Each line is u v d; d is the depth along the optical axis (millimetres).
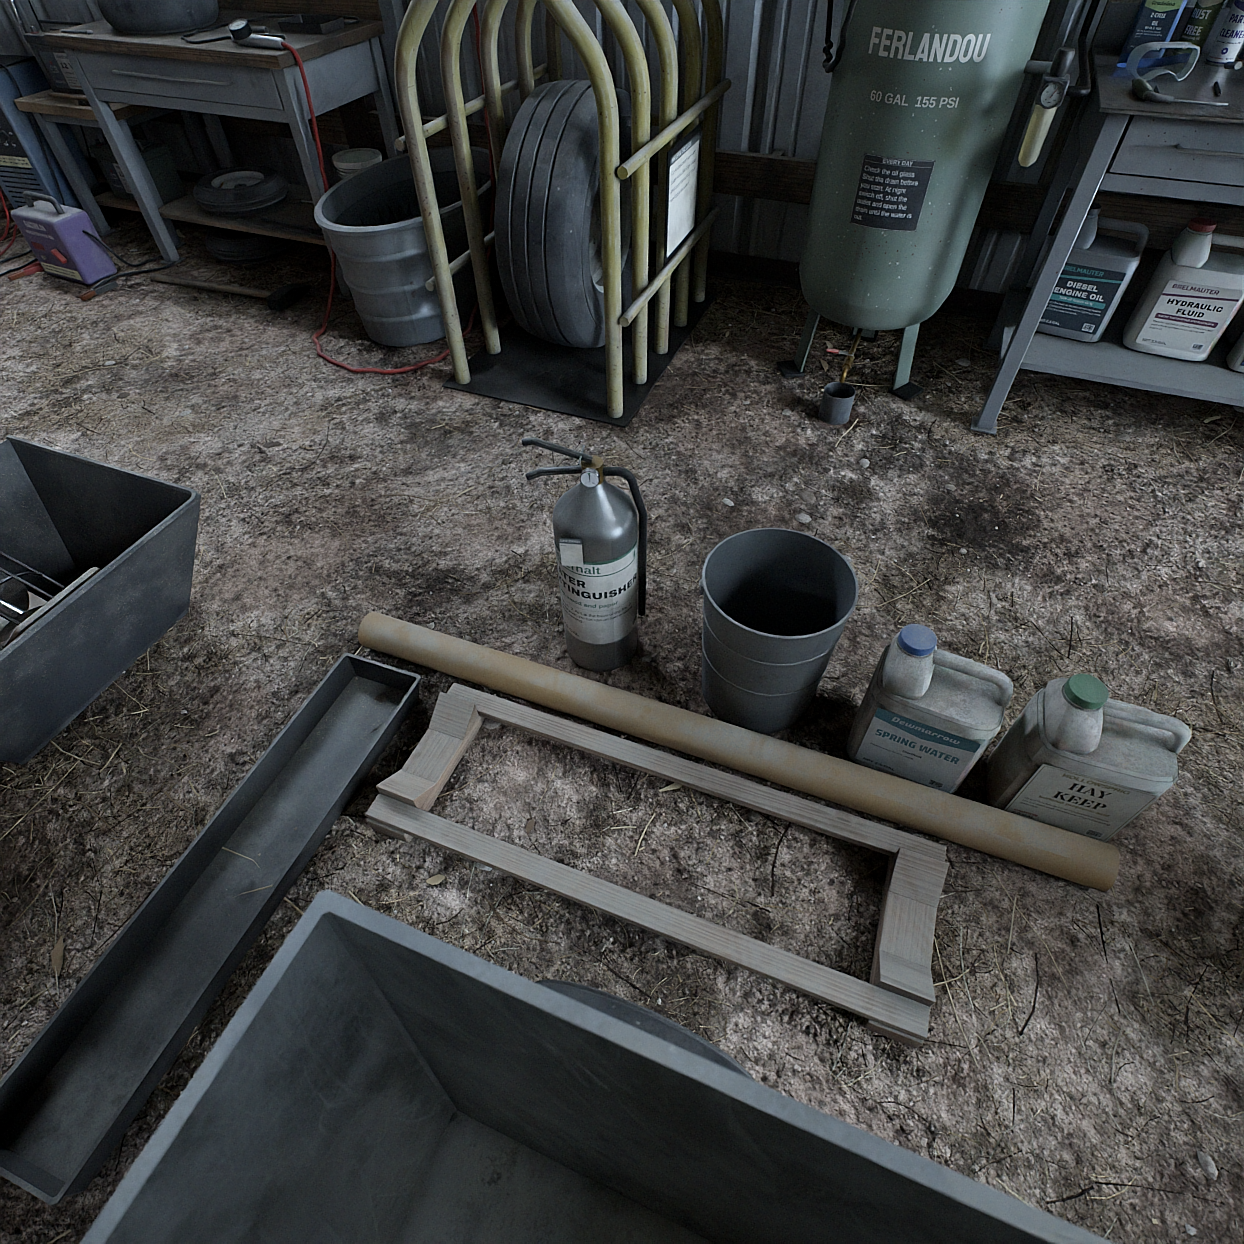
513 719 1570
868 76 1872
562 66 2854
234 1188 572
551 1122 760
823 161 2123
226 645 1796
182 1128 515
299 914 1357
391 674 1666
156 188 3279
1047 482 2190
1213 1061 1184
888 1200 531
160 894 1326
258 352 2765
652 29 2001
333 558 2001
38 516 1878
